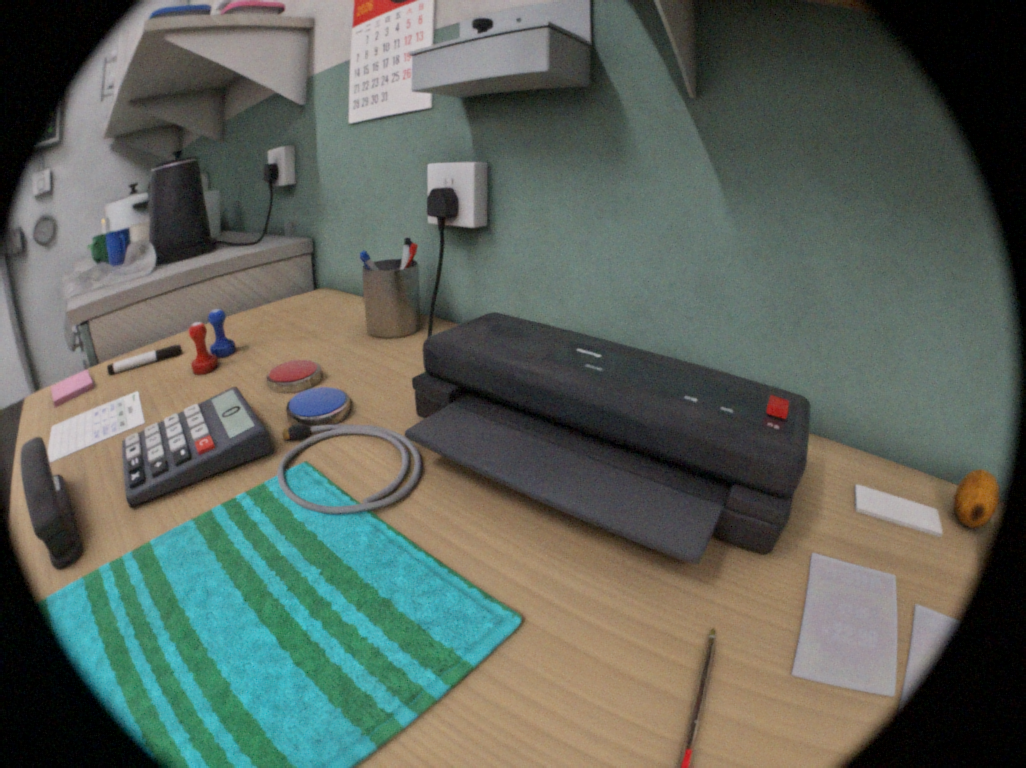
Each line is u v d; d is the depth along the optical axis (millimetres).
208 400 408
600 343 403
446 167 571
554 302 579
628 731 169
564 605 249
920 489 306
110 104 897
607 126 453
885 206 297
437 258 680
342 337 638
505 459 325
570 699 190
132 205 1085
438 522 315
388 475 361
